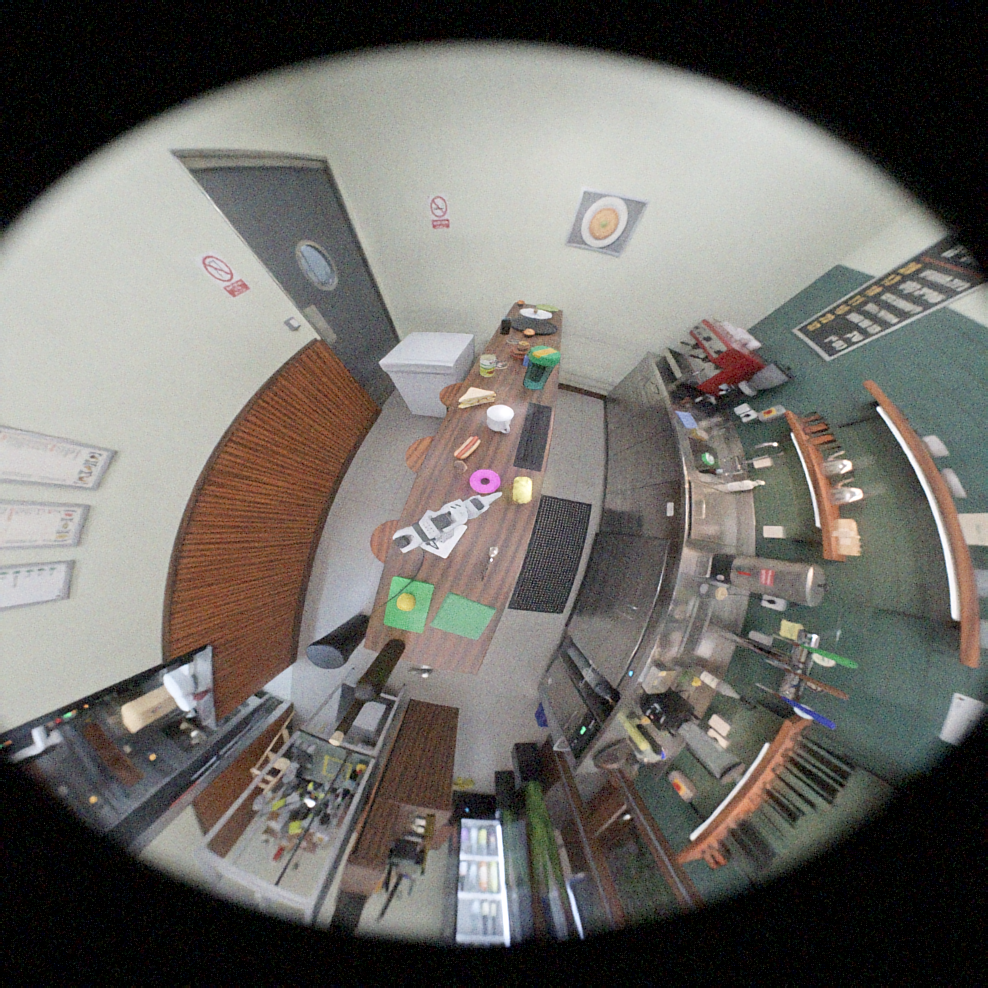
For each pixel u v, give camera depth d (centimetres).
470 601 49.5
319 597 138.6
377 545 82.3
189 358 32.4
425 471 60.3
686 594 61.5
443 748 64.2
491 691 114.9
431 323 133.7
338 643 88.8
